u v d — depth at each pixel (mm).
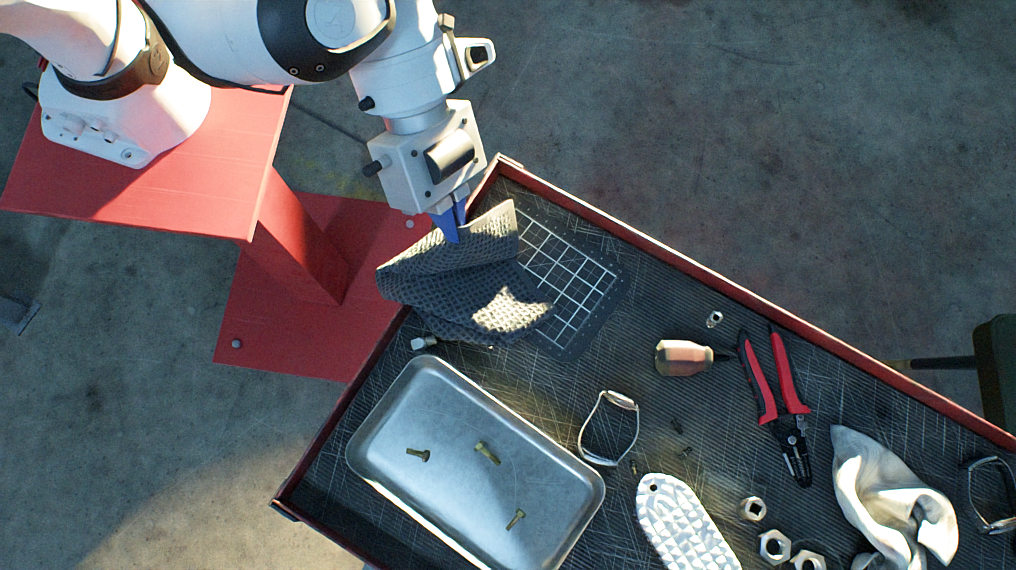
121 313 1699
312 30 484
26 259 1741
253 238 1261
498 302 778
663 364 746
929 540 682
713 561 690
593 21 1909
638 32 1898
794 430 750
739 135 1809
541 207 831
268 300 1690
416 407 755
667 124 1820
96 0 696
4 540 1553
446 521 722
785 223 1741
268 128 904
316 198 1762
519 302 783
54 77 821
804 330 768
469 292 773
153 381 1652
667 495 708
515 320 770
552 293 799
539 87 1854
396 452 742
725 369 776
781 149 1797
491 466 737
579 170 1787
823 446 751
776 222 1742
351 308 1682
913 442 751
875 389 767
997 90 1839
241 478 1588
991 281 1693
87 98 798
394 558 726
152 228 870
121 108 814
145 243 1748
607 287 800
